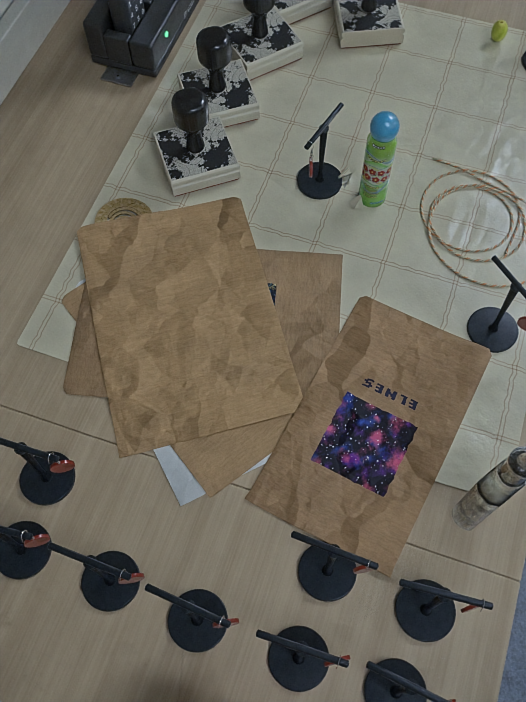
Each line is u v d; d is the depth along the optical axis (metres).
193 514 0.673
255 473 0.689
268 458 0.693
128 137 0.868
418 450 0.694
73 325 0.759
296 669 0.612
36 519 0.673
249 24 0.909
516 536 0.661
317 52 0.924
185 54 0.925
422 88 0.896
